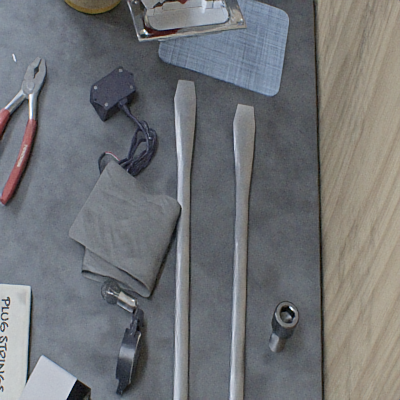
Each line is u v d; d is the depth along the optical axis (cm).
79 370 102.4
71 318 105.3
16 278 106.6
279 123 124.9
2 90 119.6
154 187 116.2
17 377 99.0
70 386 83.9
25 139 114.6
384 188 93.7
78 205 113.0
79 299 106.7
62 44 125.2
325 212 119.7
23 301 103.7
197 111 123.5
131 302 105.9
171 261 111.4
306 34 134.2
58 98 120.5
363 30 109.3
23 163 112.8
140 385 102.8
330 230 115.8
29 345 102.7
